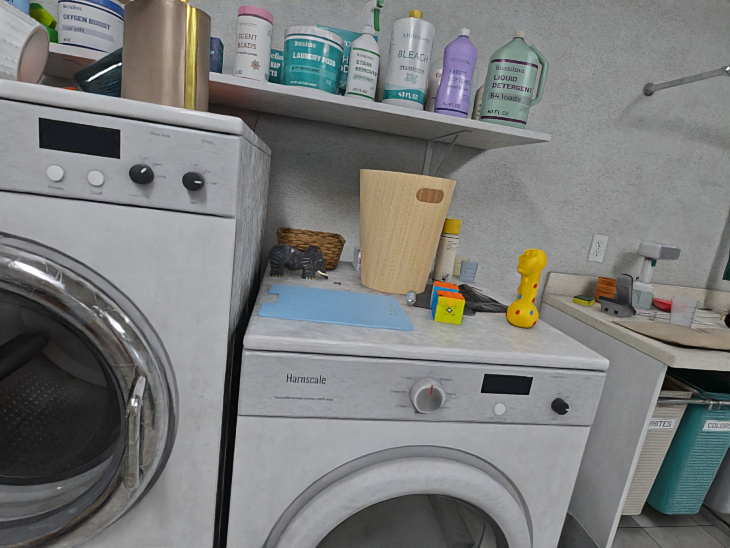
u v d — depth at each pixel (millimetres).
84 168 562
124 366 590
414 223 992
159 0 616
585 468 1383
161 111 562
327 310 830
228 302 641
